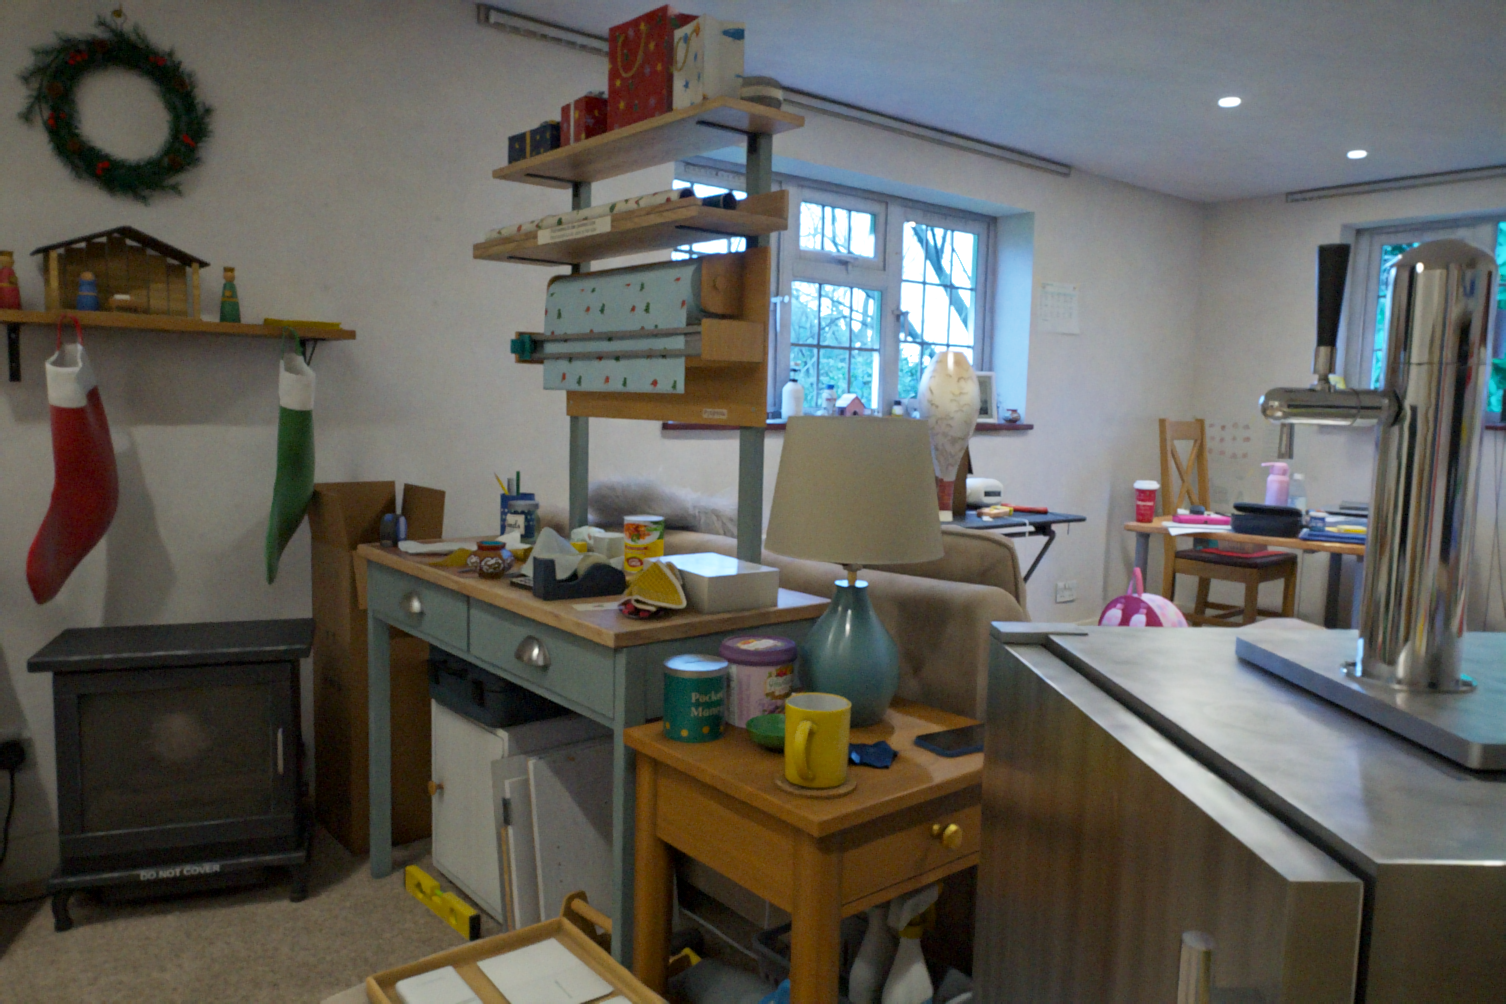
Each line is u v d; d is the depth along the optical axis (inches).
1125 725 33.62
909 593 67.17
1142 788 30.36
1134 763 30.94
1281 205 194.38
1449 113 139.62
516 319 115.39
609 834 81.66
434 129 107.66
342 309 103.51
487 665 73.85
